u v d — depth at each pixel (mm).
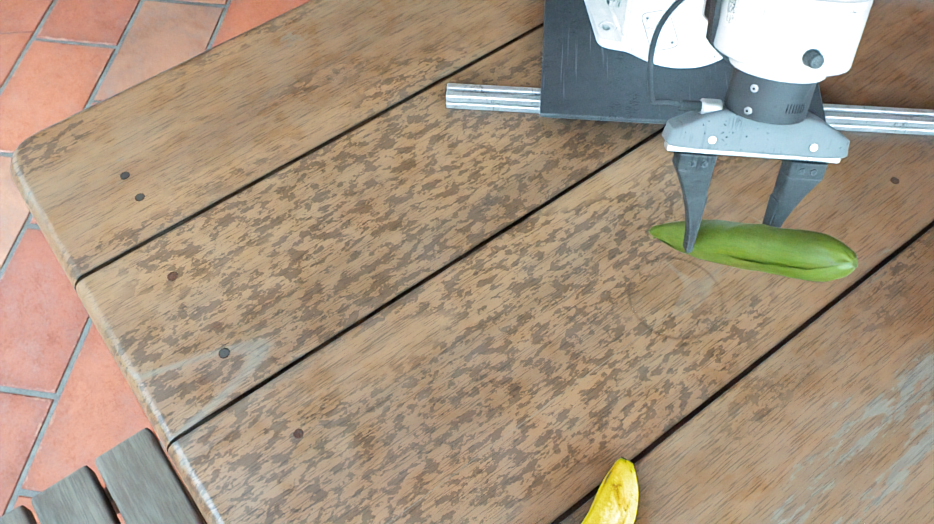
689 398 727
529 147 883
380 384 738
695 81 894
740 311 773
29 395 1593
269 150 885
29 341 1652
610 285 790
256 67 952
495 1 1006
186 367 751
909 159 866
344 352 756
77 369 1617
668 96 883
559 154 877
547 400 728
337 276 800
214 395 736
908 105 906
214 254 816
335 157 879
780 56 515
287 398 732
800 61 514
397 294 788
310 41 973
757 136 572
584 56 917
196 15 2154
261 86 936
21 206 1831
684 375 739
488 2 1005
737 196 844
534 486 687
